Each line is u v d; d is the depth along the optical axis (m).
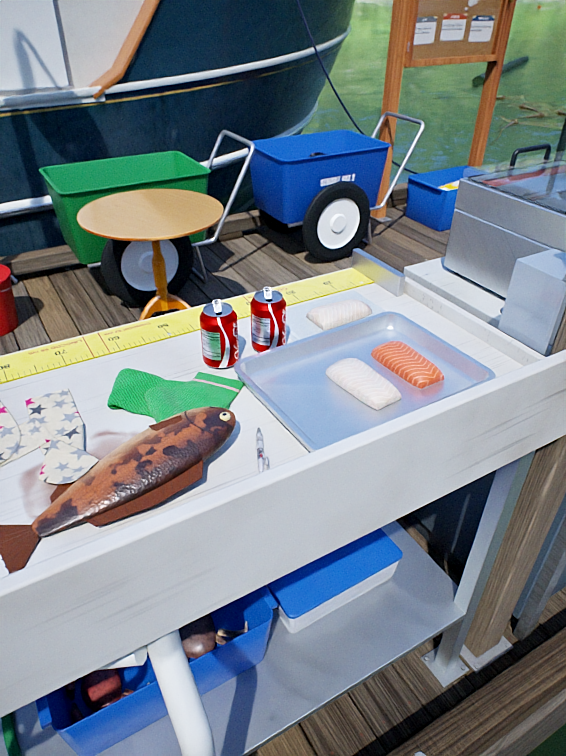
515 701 1.288
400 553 1.332
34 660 0.567
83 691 1.128
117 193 2.728
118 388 0.927
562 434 0.951
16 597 0.511
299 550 0.716
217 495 0.597
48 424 0.883
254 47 3.846
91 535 0.713
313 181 3.267
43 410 0.911
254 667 1.200
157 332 1.109
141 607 0.611
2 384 0.971
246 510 0.617
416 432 0.713
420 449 0.739
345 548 1.342
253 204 6.058
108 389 0.963
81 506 0.721
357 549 1.340
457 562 1.706
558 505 1.201
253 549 0.663
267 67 4.009
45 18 3.137
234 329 0.977
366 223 3.541
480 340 1.106
